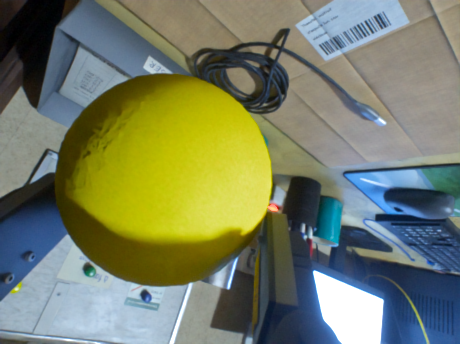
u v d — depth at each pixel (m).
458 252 0.647
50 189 0.085
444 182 0.416
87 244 0.069
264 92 0.338
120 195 0.062
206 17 0.269
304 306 0.065
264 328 0.064
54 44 0.302
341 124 0.360
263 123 0.423
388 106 0.305
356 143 0.389
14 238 0.074
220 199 0.067
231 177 0.069
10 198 0.078
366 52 0.251
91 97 0.507
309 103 0.340
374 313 0.902
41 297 0.511
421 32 0.219
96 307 0.565
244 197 0.072
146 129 0.064
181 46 0.316
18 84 0.490
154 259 0.066
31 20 0.536
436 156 0.368
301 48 0.268
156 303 0.642
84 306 0.552
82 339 0.543
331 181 0.544
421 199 0.449
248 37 0.275
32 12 0.539
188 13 0.271
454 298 0.901
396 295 1.025
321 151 0.439
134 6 0.283
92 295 0.563
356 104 0.305
